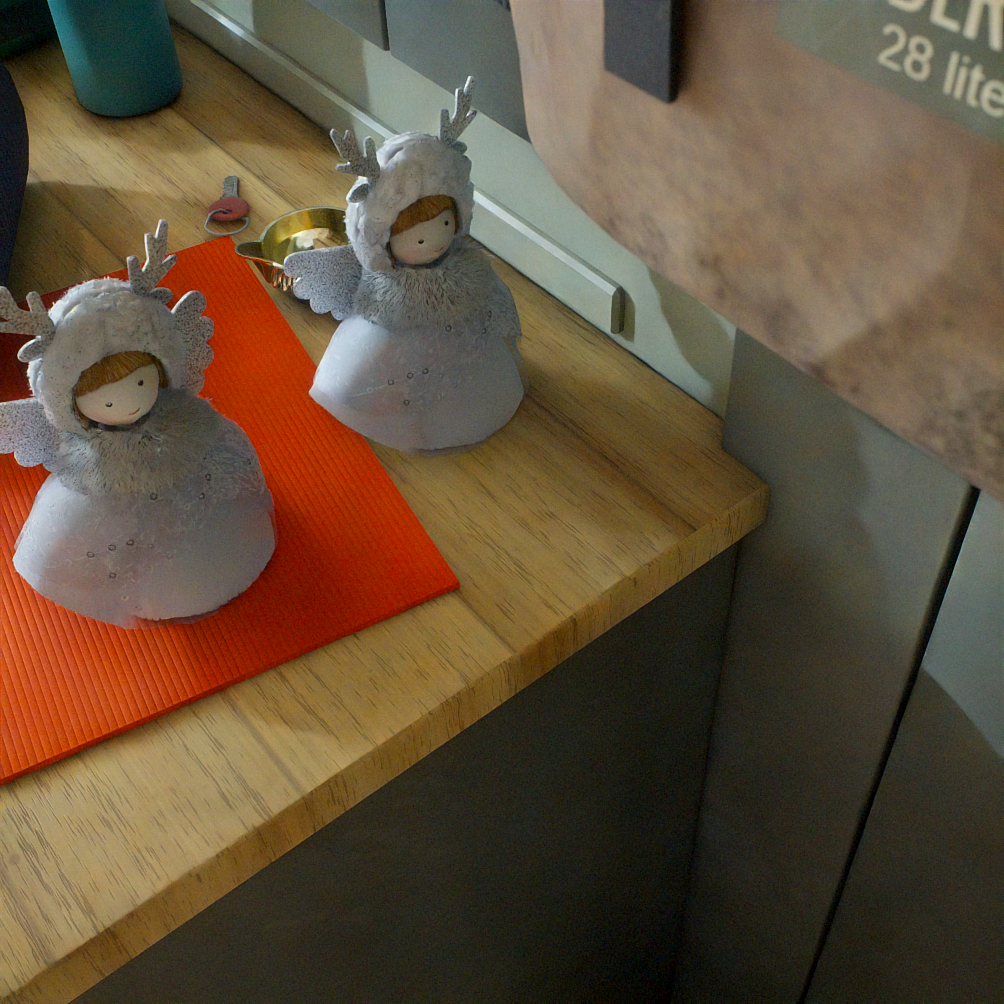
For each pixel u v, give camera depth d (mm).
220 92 862
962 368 200
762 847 788
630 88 226
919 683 578
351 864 571
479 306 587
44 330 469
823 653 628
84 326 470
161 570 538
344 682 529
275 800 493
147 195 781
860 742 641
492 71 612
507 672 536
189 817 489
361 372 584
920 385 209
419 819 588
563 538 578
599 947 863
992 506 486
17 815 493
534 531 582
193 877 474
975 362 197
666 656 660
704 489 595
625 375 652
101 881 473
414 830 591
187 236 750
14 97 749
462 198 563
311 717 518
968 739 569
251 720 518
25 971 451
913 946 698
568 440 621
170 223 760
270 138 820
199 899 484
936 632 550
